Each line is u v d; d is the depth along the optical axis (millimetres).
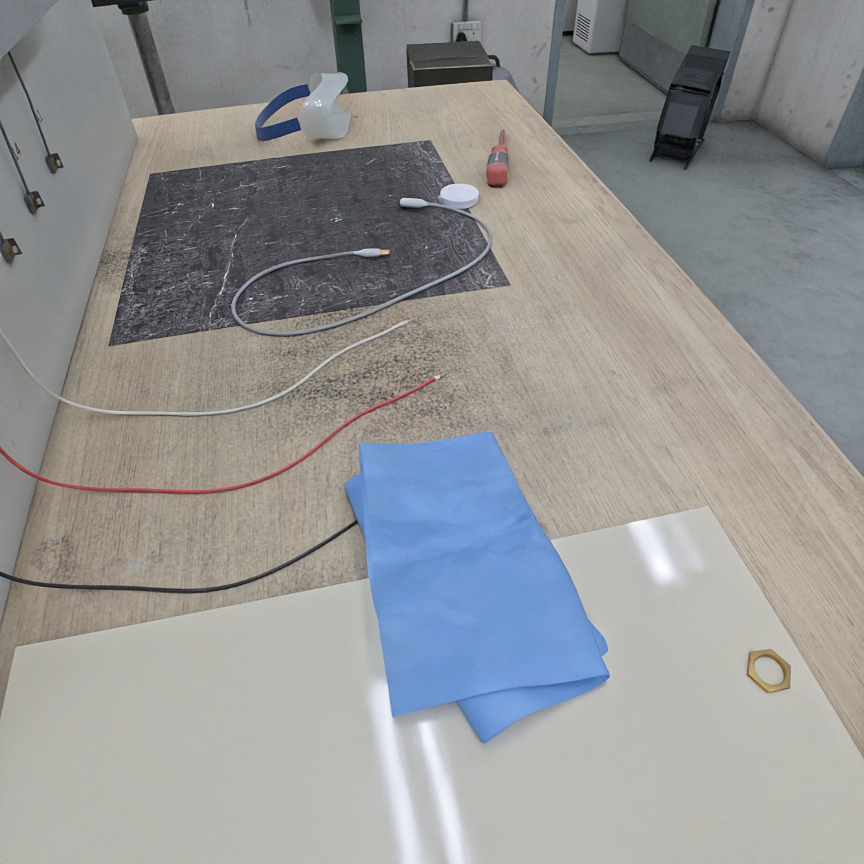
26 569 436
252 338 613
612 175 2772
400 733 356
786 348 1929
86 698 370
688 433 517
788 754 343
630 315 630
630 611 406
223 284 678
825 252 2320
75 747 351
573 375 569
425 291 662
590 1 3853
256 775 341
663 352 589
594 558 434
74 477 494
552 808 328
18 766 343
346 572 433
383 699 370
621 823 322
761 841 313
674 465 494
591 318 627
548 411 537
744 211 2540
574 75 3737
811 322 2020
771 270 2234
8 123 534
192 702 369
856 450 1634
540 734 355
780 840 313
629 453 503
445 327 620
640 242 727
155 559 441
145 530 458
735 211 2540
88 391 564
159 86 2347
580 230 748
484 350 595
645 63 3646
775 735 350
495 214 777
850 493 472
